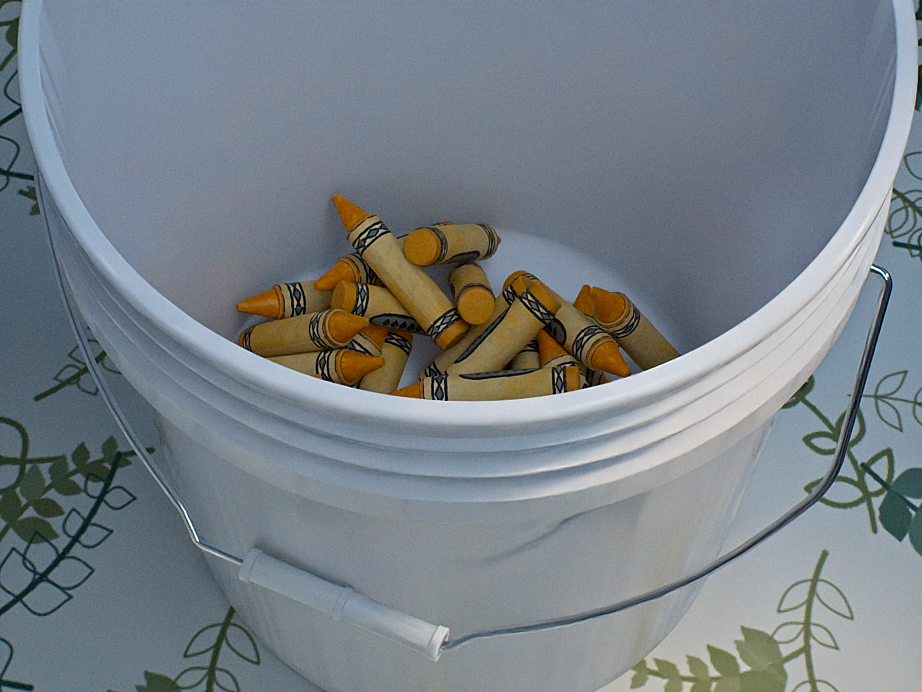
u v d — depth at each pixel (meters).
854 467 1.073
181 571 1.045
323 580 0.851
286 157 1.021
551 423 0.685
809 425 1.083
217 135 0.965
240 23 0.925
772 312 0.699
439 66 1.007
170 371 0.733
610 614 0.822
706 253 1.024
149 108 0.897
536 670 0.942
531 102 1.024
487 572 0.818
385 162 1.063
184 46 0.902
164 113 0.913
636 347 1.042
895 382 1.094
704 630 1.033
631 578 0.875
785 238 0.925
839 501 1.064
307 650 0.964
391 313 1.048
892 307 1.114
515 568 0.817
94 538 1.053
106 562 1.047
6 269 1.122
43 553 1.049
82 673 1.021
